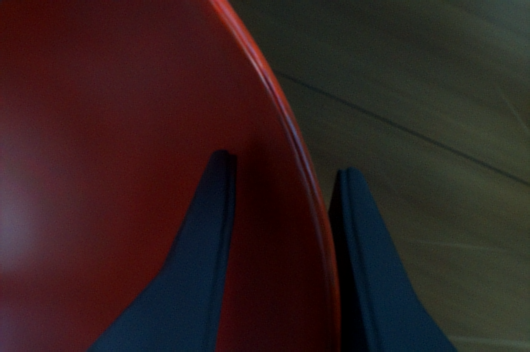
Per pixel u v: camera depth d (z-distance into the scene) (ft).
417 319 0.474
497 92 0.657
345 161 0.687
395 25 0.660
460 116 0.665
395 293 0.485
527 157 0.663
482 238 0.681
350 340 0.488
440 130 0.670
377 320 0.470
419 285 0.697
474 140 0.667
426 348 0.460
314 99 0.681
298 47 0.675
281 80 0.682
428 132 0.672
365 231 0.518
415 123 0.672
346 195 0.542
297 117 0.686
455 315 0.697
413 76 0.665
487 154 0.667
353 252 0.507
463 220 0.681
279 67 0.680
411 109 0.670
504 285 0.686
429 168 0.677
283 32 0.675
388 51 0.664
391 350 0.456
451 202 0.679
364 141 0.681
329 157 0.688
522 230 0.675
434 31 0.656
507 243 0.679
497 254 0.682
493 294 0.688
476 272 0.687
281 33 0.675
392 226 0.691
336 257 0.531
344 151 0.685
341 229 0.528
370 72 0.670
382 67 0.667
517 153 0.664
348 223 0.524
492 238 0.680
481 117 0.663
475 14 0.648
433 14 0.653
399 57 0.664
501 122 0.661
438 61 0.660
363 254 0.504
